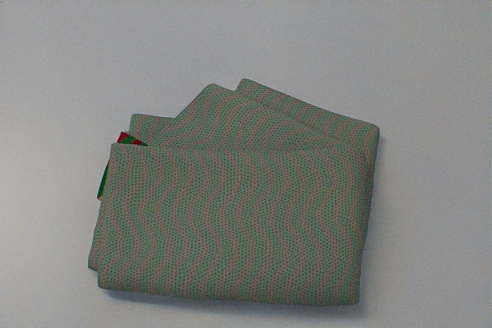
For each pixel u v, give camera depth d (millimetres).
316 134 394
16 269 369
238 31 433
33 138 397
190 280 356
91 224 381
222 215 367
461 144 416
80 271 371
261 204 370
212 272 356
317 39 435
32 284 366
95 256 362
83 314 363
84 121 403
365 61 432
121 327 362
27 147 395
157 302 368
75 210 383
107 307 365
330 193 368
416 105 423
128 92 412
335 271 357
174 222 367
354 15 444
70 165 393
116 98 410
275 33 434
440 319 376
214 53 426
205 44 428
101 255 358
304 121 410
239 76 421
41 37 422
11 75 411
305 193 371
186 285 356
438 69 434
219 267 357
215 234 363
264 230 363
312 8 443
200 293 357
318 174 372
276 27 436
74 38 423
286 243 360
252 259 357
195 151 380
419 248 390
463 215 399
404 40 440
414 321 374
